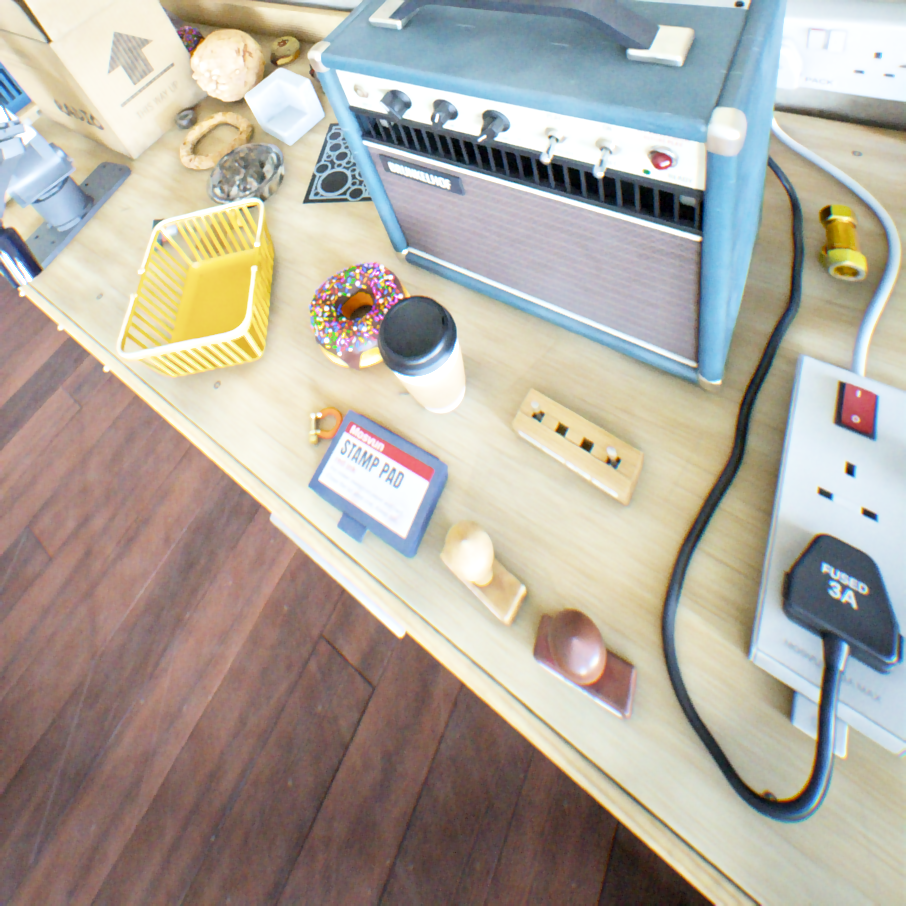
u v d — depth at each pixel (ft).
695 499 1.408
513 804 2.975
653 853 2.748
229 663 3.728
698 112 1.066
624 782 1.117
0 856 3.357
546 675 1.254
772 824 1.036
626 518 1.418
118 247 2.683
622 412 1.593
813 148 2.051
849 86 1.943
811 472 1.306
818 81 1.990
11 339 6.390
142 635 3.975
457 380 1.632
